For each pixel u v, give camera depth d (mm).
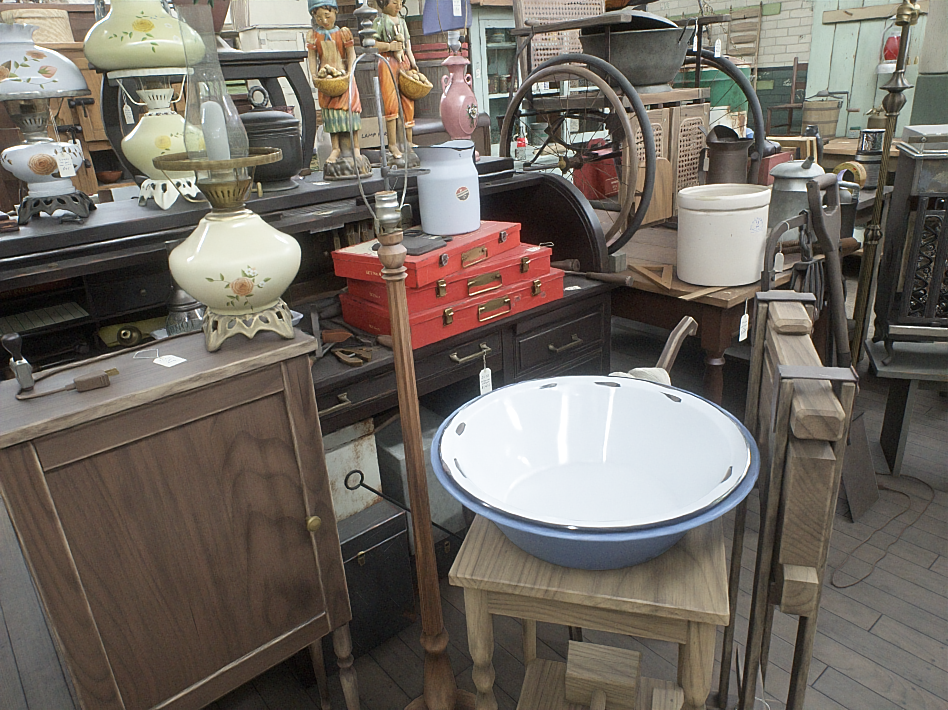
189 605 1082
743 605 1765
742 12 6722
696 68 2202
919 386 2224
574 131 7047
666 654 1634
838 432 795
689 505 820
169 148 1551
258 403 1072
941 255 1952
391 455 1740
